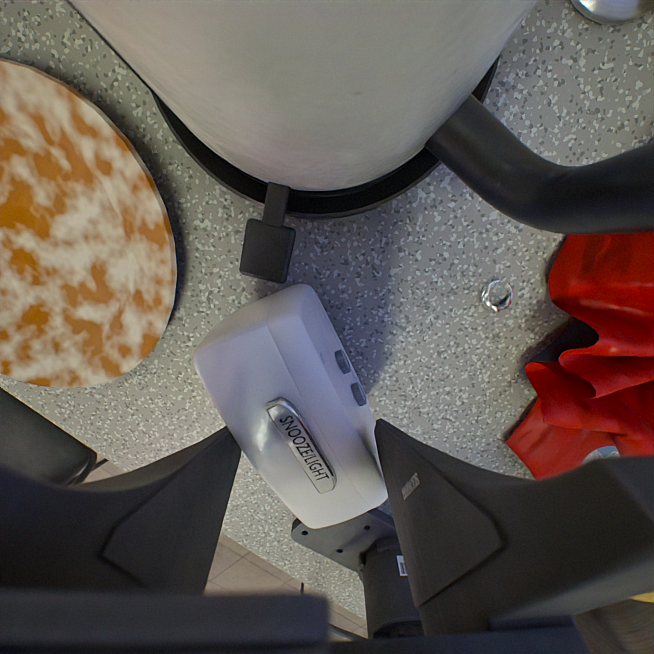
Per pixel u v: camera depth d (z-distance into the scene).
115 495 0.052
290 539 0.268
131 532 0.056
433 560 0.080
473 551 0.061
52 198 0.171
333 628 0.212
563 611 0.054
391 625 0.199
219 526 0.108
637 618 0.477
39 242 0.180
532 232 0.178
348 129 0.077
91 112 0.144
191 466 0.082
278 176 0.120
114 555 0.051
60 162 0.165
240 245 0.184
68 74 0.155
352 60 0.050
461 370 0.209
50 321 0.197
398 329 0.200
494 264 0.184
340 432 0.114
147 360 0.211
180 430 0.230
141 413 0.226
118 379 0.216
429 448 0.096
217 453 0.103
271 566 1.631
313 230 0.180
